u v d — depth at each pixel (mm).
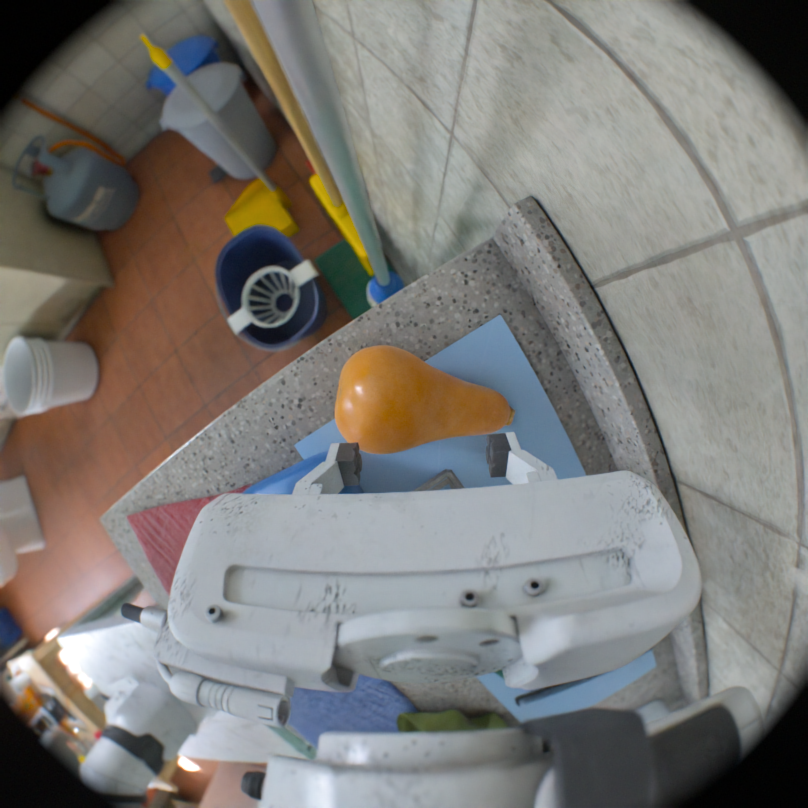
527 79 109
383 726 300
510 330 245
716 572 173
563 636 70
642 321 156
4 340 763
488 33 101
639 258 131
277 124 1025
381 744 52
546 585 96
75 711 574
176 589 99
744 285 80
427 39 137
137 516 274
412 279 875
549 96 108
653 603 71
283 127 1027
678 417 164
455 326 246
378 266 496
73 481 1242
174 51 624
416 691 291
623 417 201
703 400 135
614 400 202
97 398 1182
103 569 1301
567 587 93
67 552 1309
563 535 108
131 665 380
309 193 1062
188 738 406
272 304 960
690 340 126
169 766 707
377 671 98
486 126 167
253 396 257
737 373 104
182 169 1053
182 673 82
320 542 117
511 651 86
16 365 867
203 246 1094
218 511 132
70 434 1211
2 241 556
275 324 864
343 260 1066
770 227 58
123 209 1003
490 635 77
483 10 89
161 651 87
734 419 116
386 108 267
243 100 707
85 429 1203
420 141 263
